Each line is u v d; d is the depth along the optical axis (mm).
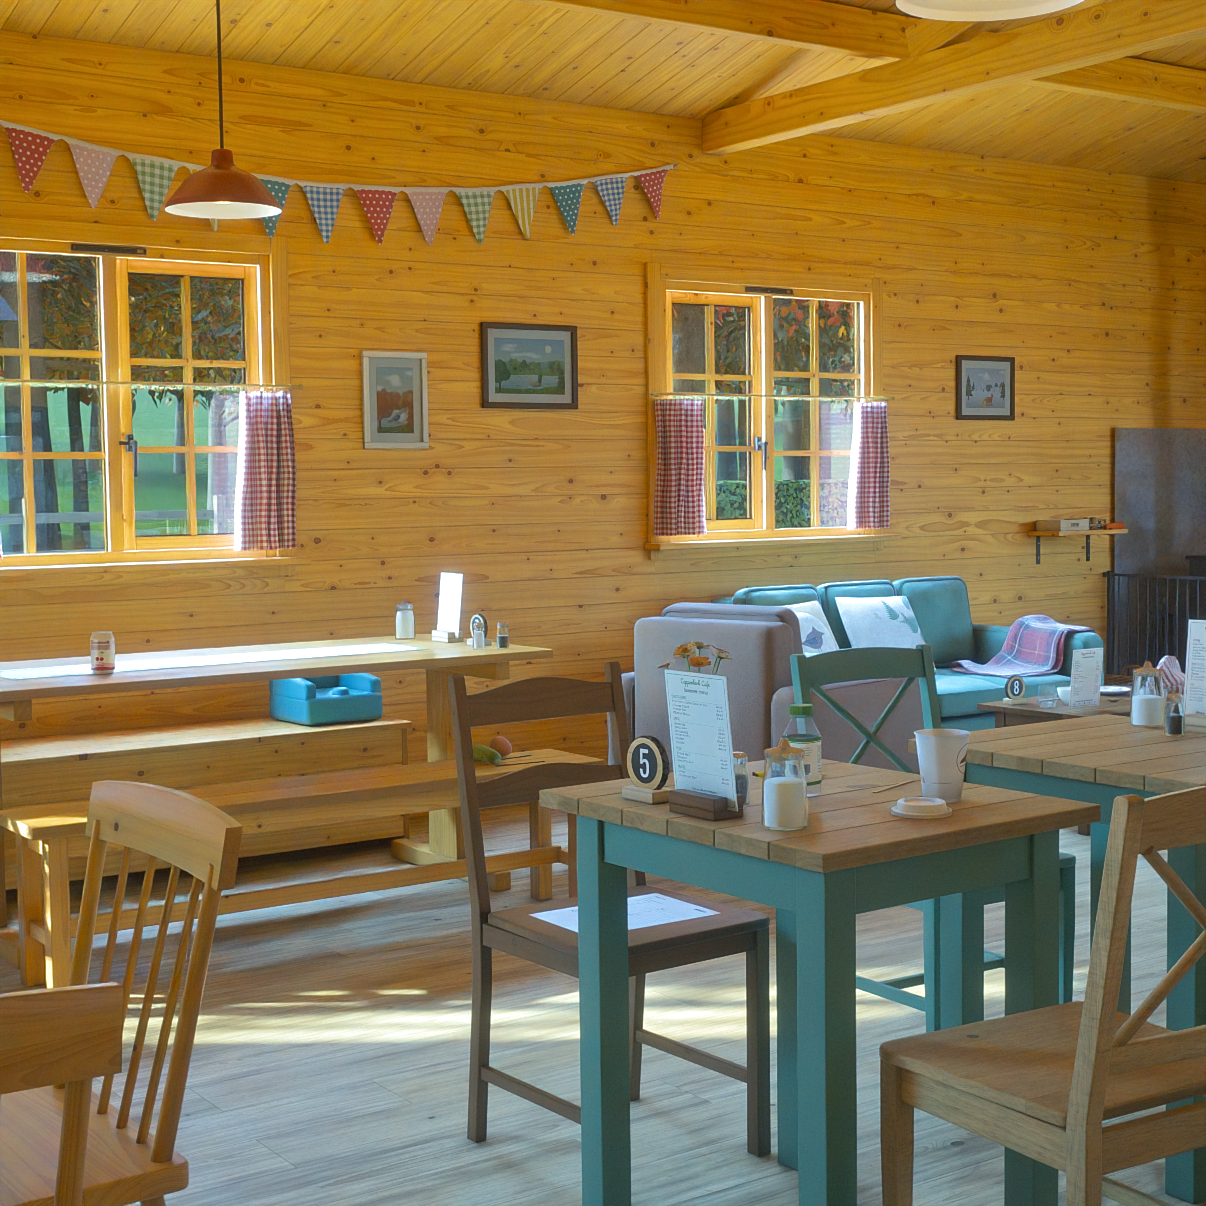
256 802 4782
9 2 5805
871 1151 3470
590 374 7350
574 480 7329
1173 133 8663
